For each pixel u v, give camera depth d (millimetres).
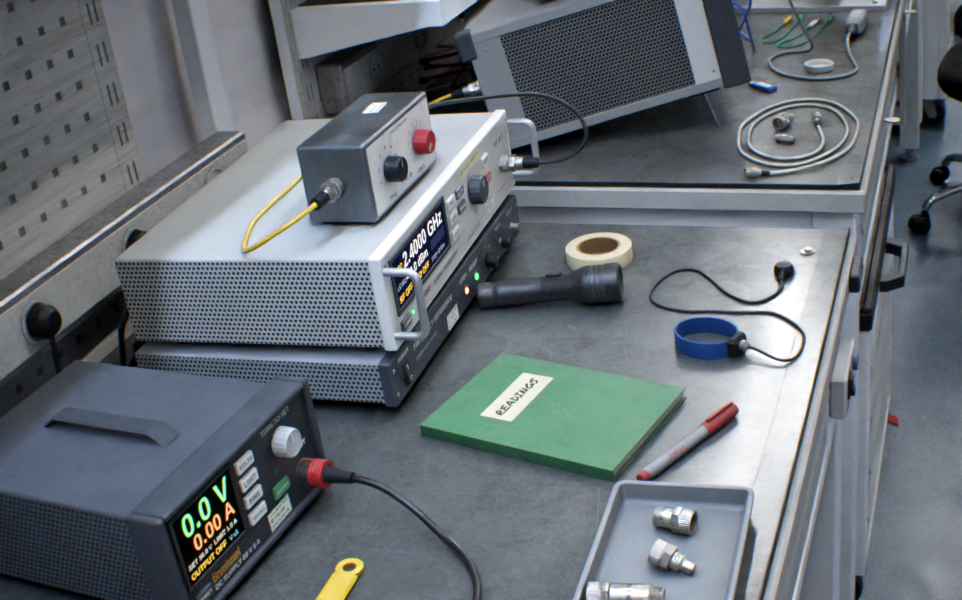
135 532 935
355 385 1240
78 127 1392
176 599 954
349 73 1899
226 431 1028
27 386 1333
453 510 1089
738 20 2425
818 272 1403
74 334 1404
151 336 1296
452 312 1367
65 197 1378
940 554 2214
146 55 1598
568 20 1781
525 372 1265
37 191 1334
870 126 1803
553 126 1853
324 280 1199
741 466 1089
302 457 1104
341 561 1036
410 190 1322
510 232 1550
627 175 1748
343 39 1808
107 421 1056
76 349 1408
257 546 1049
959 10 3007
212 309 1255
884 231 2043
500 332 1375
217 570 999
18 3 1286
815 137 1790
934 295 3090
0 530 1028
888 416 2496
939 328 2940
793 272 1407
